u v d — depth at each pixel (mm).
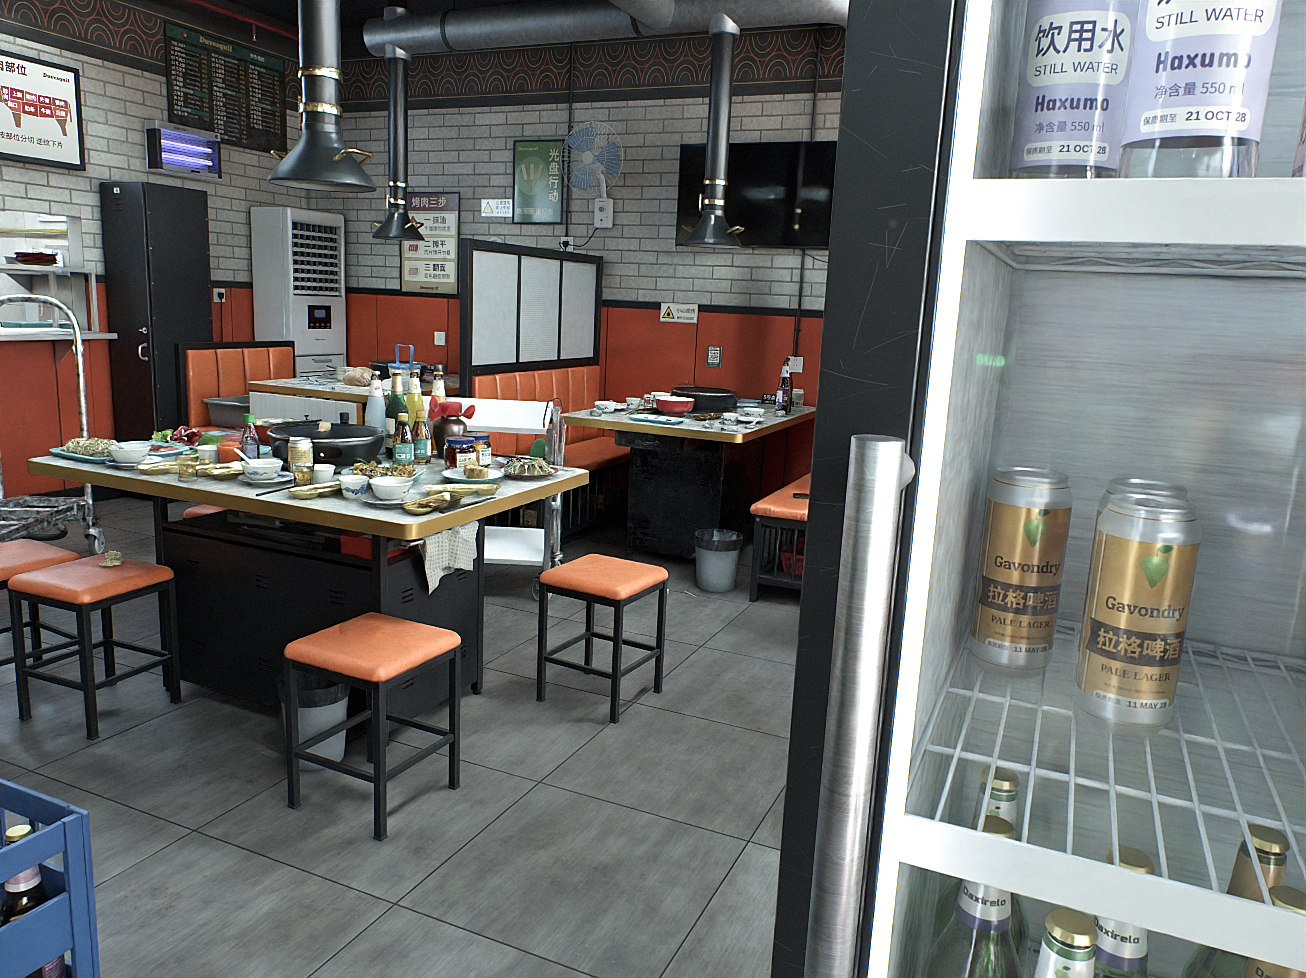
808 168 5176
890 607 447
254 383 5227
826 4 4300
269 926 1954
